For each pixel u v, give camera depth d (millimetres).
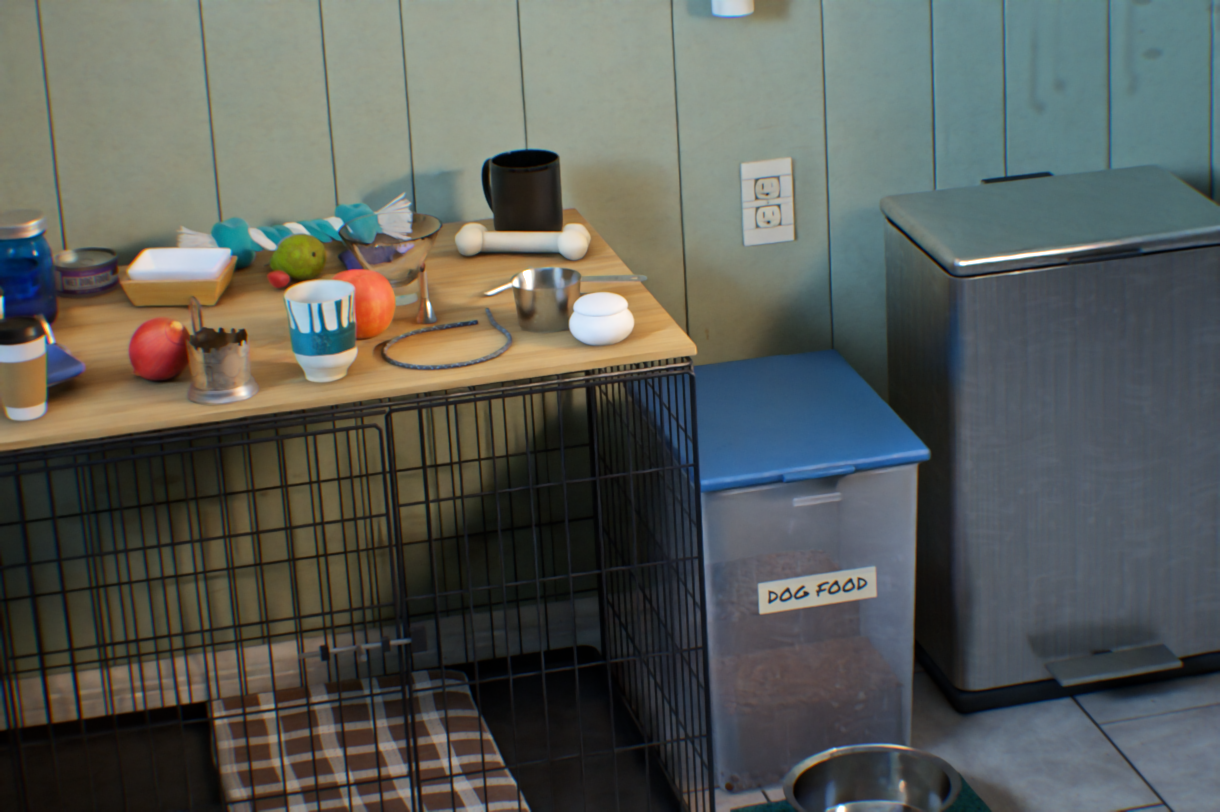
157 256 3788
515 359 3493
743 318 4166
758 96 4064
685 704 3780
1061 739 3968
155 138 3891
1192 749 3920
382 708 4099
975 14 4097
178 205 3927
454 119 3976
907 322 4044
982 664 4028
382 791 3585
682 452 3782
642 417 3807
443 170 3996
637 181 4064
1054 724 4009
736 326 4167
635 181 4064
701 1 4002
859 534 4055
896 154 4138
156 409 3403
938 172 4161
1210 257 3908
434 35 3933
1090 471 3970
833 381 3986
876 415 3864
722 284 4142
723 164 4085
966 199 4053
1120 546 4018
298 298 3469
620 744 4000
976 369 3882
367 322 3552
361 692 4125
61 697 4102
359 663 4189
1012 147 4175
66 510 4029
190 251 3784
